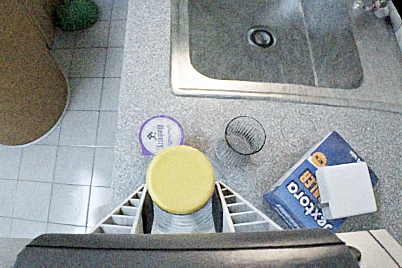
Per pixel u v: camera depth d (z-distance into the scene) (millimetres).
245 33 722
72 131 1548
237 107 504
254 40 712
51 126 1537
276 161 468
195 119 512
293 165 461
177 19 568
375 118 451
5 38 955
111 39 1657
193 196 126
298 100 483
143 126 454
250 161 476
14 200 1507
